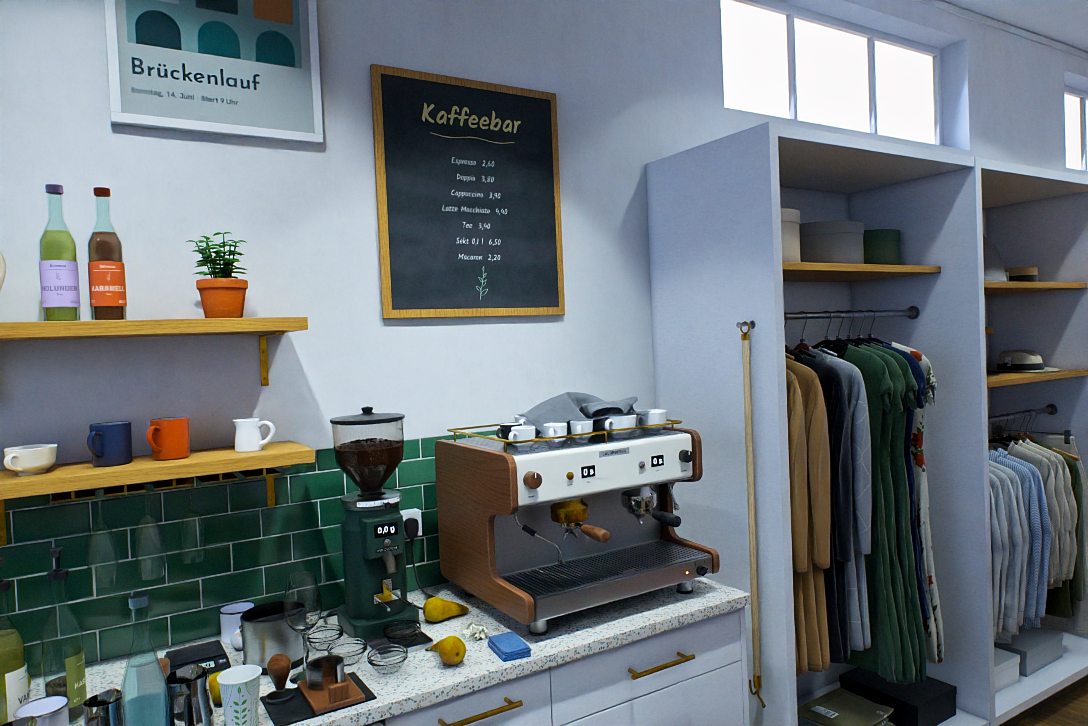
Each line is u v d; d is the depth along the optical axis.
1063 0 3.694
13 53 1.701
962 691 2.912
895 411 2.642
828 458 2.359
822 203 3.143
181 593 1.875
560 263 2.453
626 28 2.622
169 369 1.868
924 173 2.859
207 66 1.893
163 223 1.861
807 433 2.351
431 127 2.213
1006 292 3.594
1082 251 3.454
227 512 1.932
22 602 1.702
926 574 2.697
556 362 2.470
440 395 2.252
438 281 2.225
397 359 2.181
